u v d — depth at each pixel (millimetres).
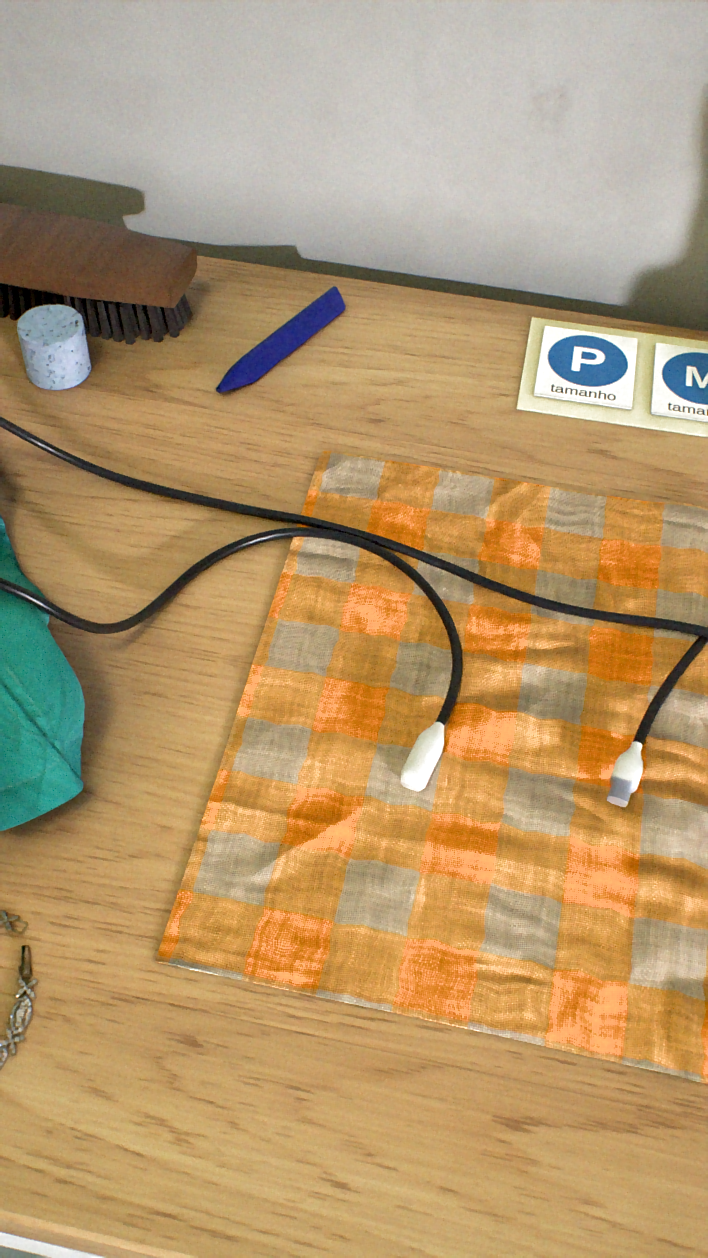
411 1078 395
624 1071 398
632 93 566
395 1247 364
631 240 621
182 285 604
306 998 410
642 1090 395
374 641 503
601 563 532
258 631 505
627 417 590
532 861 443
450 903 432
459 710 482
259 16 574
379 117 600
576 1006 410
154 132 630
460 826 451
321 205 642
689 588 522
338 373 606
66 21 595
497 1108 390
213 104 612
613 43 551
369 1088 393
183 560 528
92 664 493
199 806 454
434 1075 396
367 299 643
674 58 550
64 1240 373
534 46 559
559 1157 381
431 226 639
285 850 443
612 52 554
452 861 442
